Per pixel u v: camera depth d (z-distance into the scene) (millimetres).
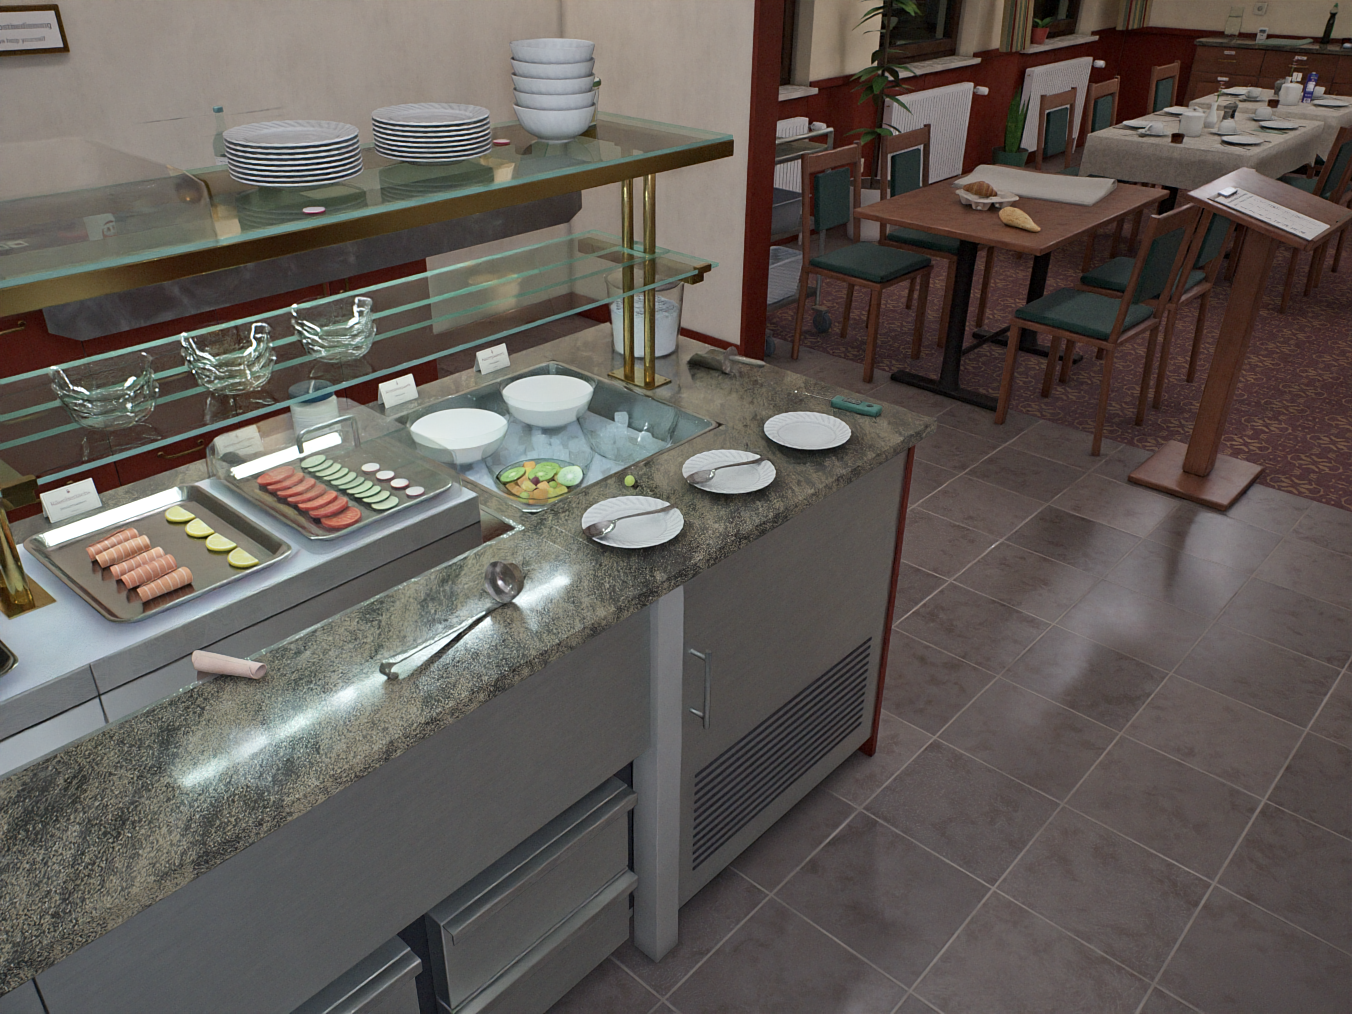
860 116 6781
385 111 1793
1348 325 5427
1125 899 2289
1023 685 2904
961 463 4052
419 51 4357
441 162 1751
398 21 4248
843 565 2206
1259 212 3381
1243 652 3049
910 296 5546
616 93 4765
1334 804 2543
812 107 6387
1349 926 2244
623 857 1939
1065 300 4237
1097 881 2329
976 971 2129
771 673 2128
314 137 1642
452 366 4822
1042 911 2257
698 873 2178
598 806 1824
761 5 4115
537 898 1777
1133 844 2422
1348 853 2414
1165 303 4128
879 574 2349
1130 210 4398
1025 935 2204
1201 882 2333
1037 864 2366
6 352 2975
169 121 3743
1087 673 2954
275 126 1670
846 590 2254
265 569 1599
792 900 2269
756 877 2320
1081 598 3272
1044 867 2359
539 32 4759
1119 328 3886
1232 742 2722
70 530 1667
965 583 3335
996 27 7652
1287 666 2997
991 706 2826
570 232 5279
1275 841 2439
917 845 2406
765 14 4148
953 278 4939
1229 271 6029
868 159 7008
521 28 4683
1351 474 4012
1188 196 3413
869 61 6659
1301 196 3607
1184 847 2418
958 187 4674
